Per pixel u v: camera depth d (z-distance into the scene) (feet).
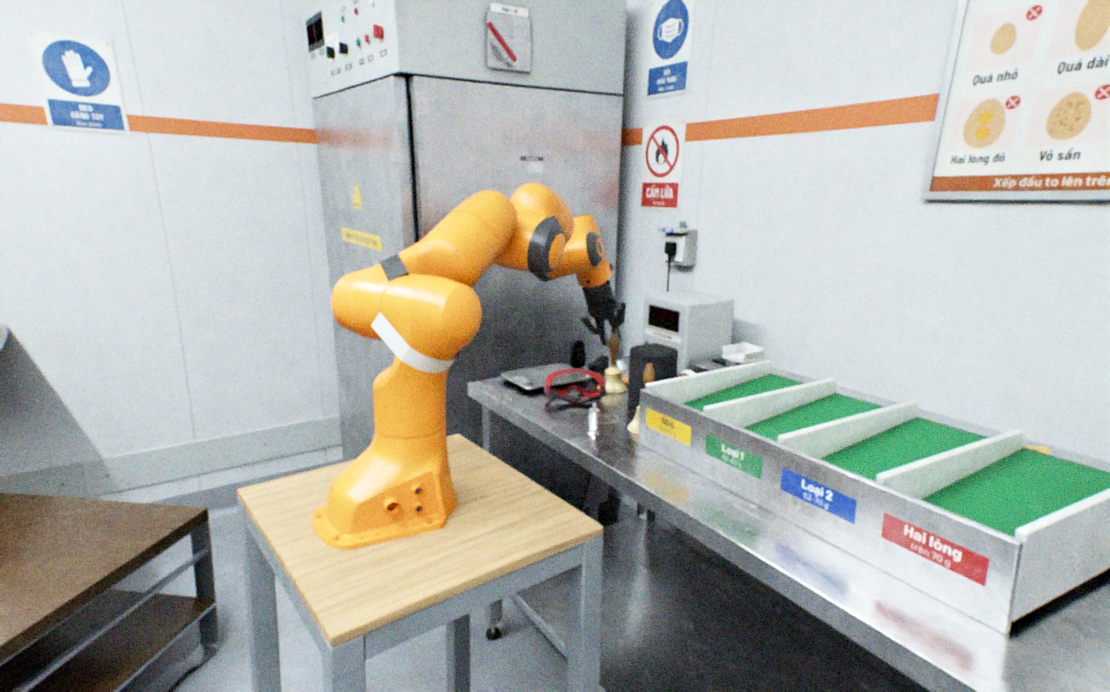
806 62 5.668
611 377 5.866
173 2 7.742
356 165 7.295
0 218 7.381
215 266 8.460
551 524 3.434
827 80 5.530
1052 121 4.325
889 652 2.870
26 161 7.388
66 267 7.732
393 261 3.370
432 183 6.323
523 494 3.751
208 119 8.110
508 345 7.167
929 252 5.022
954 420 4.623
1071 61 4.230
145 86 7.754
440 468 3.438
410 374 3.234
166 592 7.518
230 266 8.545
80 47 7.416
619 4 7.000
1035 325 4.553
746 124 6.223
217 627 6.582
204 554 6.299
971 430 4.450
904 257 5.171
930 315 5.070
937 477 3.533
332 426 9.664
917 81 4.971
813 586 3.153
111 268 7.934
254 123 8.359
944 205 4.905
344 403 9.101
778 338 6.207
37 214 7.517
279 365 9.112
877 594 3.118
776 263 6.123
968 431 4.395
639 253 7.696
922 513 3.096
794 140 5.830
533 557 3.179
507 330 7.119
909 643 2.817
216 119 8.151
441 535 3.328
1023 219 4.535
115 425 8.299
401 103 6.166
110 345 8.091
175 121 7.949
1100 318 4.286
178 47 7.837
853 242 5.488
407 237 6.456
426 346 3.148
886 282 5.306
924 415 4.705
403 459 3.348
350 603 2.824
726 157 6.463
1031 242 4.515
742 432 3.905
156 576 7.809
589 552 3.403
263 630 3.978
